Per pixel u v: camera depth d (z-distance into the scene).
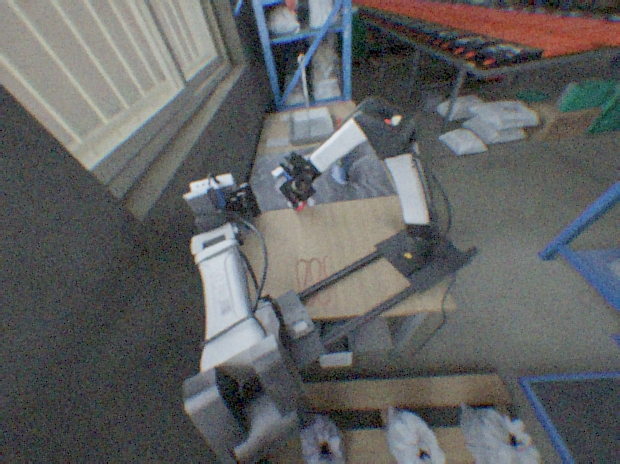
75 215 0.336
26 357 0.266
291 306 0.618
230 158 0.965
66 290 0.314
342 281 0.676
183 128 0.780
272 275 0.727
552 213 1.612
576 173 1.842
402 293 0.607
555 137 2.163
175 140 0.716
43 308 0.287
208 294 0.275
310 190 0.812
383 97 3.559
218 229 0.372
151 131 0.655
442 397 0.927
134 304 0.418
